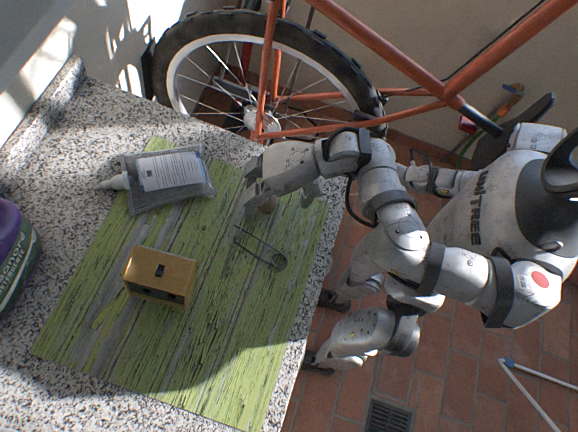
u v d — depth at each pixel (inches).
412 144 80.56
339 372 62.97
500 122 70.20
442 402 64.24
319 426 59.60
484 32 58.09
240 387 26.42
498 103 67.16
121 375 25.42
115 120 31.97
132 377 25.49
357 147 24.92
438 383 65.15
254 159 28.21
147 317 26.96
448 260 22.31
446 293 22.90
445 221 30.84
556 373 69.50
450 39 60.48
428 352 66.75
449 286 22.37
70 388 24.70
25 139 28.32
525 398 66.86
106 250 28.09
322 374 62.20
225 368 26.67
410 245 22.14
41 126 29.55
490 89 65.44
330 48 37.10
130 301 27.14
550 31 55.28
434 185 38.76
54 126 30.84
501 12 55.14
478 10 55.83
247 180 29.09
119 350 25.92
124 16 36.92
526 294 22.00
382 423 61.39
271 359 27.41
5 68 12.48
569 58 57.54
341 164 25.03
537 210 24.20
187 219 29.98
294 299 29.23
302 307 29.17
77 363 25.22
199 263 28.93
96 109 32.02
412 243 22.18
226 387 26.26
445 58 63.29
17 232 23.26
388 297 39.15
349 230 72.40
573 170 23.21
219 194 31.20
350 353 44.56
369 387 63.04
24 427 23.56
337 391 61.93
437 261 22.10
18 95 27.27
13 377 24.38
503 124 40.84
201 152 31.62
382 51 35.37
